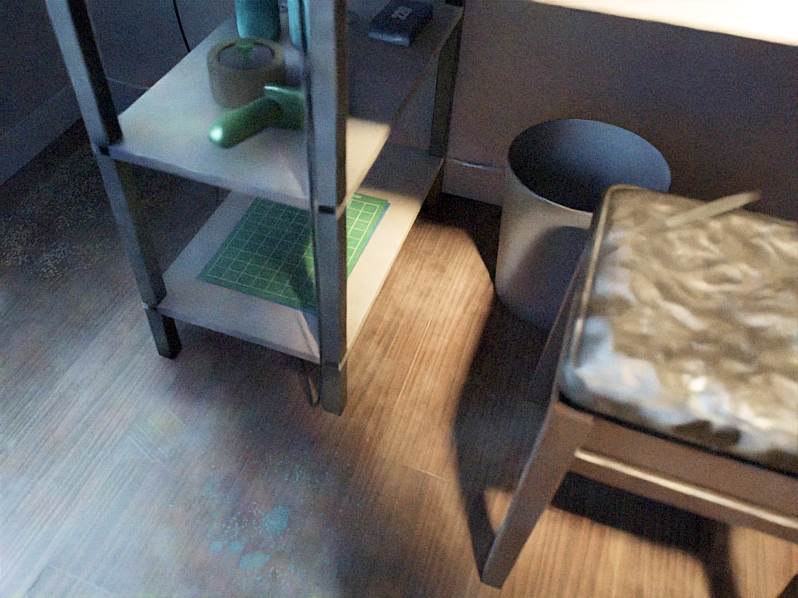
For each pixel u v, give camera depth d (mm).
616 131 1181
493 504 1018
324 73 688
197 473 1051
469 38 1272
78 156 1602
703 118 1213
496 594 931
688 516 1007
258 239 1202
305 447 1081
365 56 1044
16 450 1079
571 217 1037
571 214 1033
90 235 1418
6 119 1508
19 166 1562
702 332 656
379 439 1091
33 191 1514
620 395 617
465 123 1392
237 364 1191
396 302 1291
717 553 969
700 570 953
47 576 947
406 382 1165
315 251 852
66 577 946
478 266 1357
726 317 672
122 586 938
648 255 722
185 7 1458
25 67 1519
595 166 1234
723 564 959
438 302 1291
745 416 596
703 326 662
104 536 985
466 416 1120
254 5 1018
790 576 949
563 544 978
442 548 973
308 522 998
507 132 1371
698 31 1122
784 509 650
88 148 1624
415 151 1385
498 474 1052
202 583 941
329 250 860
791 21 483
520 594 931
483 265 1359
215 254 1176
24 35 1493
